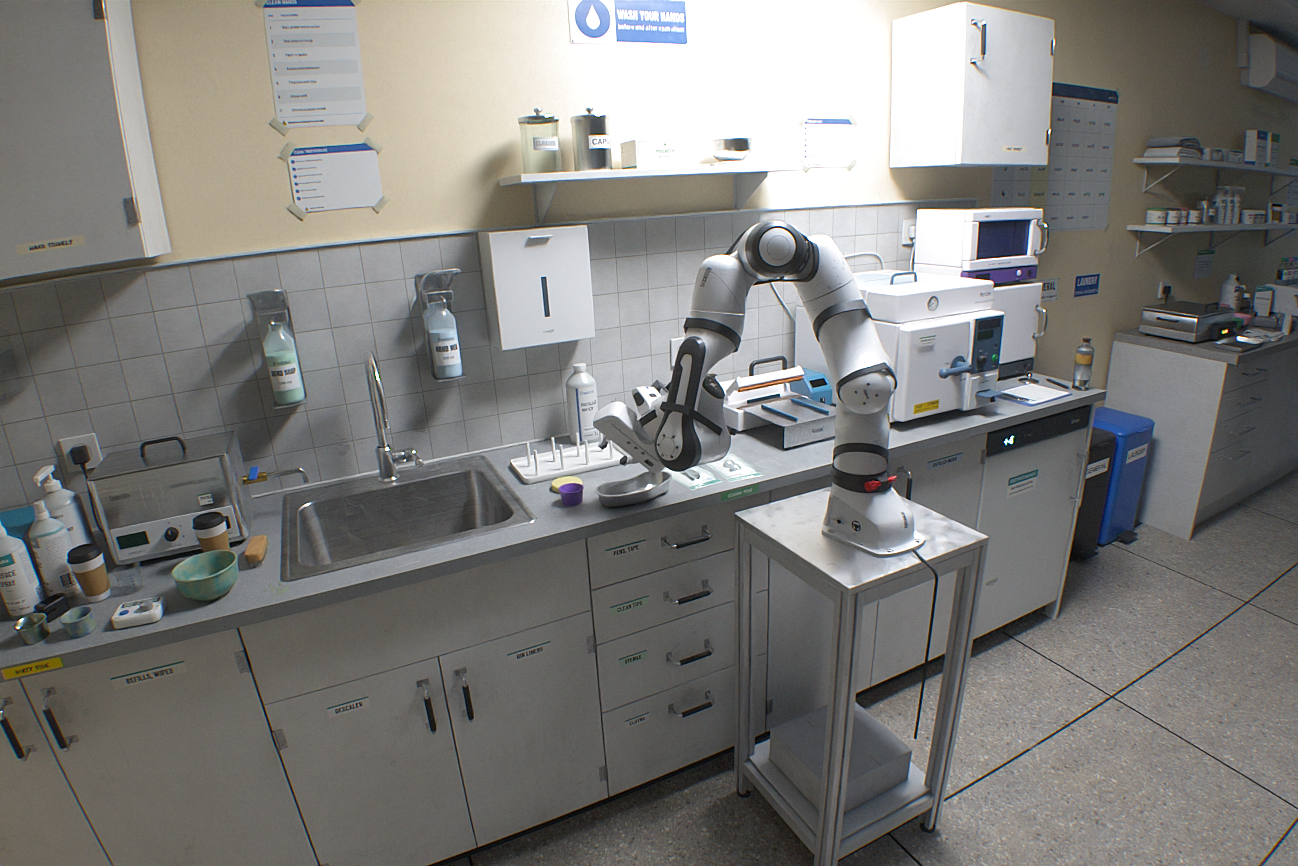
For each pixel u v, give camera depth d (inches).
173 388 63.62
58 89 44.05
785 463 70.05
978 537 56.67
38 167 44.96
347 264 67.30
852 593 51.10
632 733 70.00
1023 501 87.57
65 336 58.32
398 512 71.35
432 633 57.32
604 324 80.68
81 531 53.62
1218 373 108.12
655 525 63.81
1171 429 117.55
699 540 64.27
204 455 56.34
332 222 65.91
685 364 52.51
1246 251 141.76
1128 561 113.32
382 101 64.61
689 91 77.25
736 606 66.93
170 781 51.12
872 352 52.23
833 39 82.93
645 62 74.20
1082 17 100.06
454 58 66.15
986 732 80.29
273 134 61.48
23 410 58.29
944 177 96.61
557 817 72.48
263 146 61.42
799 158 85.73
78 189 46.59
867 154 89.89
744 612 65.98
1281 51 117.12
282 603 50.12
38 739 45.85
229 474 57.25
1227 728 75.13
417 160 67.55
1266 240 144.66
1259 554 110.75
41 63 42.99
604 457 74.25
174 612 49.12
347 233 66.78
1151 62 110.22
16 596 47.81
